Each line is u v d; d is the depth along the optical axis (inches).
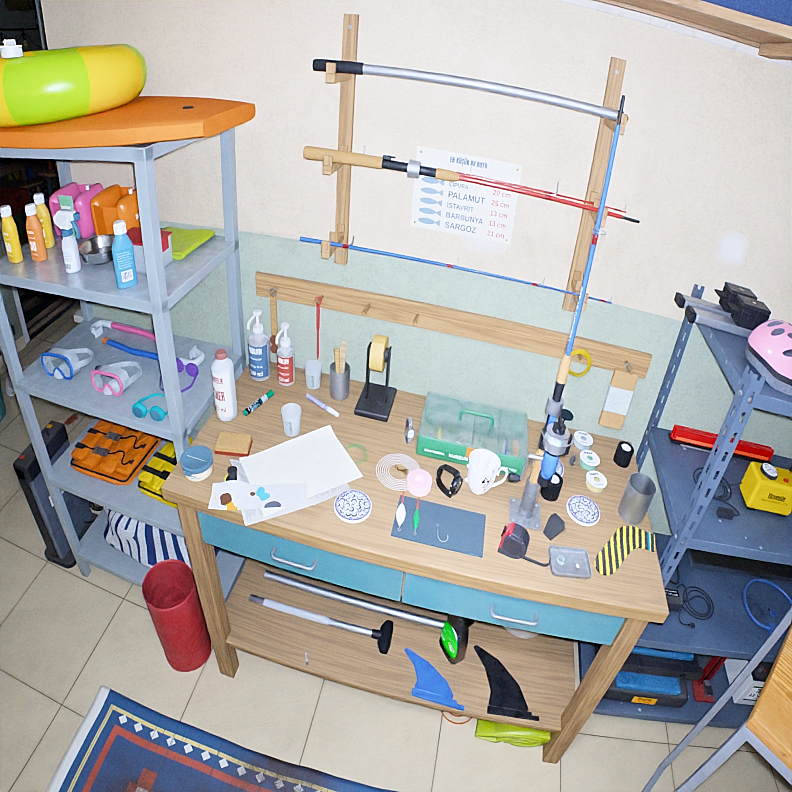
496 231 55.18
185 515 53.12
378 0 46.35
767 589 62.11
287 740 64.07
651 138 47.00
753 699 63.51
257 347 63.39
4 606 70.39
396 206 56.49
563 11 43.36
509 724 61.06
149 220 43.25
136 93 46.87
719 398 58.46
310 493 51.94
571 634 49.11
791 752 29.32
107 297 48.42
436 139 52.11
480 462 54.95
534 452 60.54
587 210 51.22
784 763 29.82
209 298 67.35
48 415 108.05
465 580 46.62
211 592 59.35
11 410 107.42
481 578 46.13
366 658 66.28
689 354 56.84
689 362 57.30
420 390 67.29
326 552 50.28
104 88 41.36
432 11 45.96
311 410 62.48
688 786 37.69
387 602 73.52
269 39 50.05
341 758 63.12
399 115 51.66
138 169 41.03
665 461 56.81
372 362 59.67
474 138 51.25
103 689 64.15
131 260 48.67
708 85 43.05
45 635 68.46
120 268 48.13
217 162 57.95
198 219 62.05
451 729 67.74
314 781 60.03
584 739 66.95
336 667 64.77
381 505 51.88
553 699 63.28
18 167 180.36
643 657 62.95
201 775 58.12
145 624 73.96
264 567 75.69
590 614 47.15
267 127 54.87
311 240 54.54
